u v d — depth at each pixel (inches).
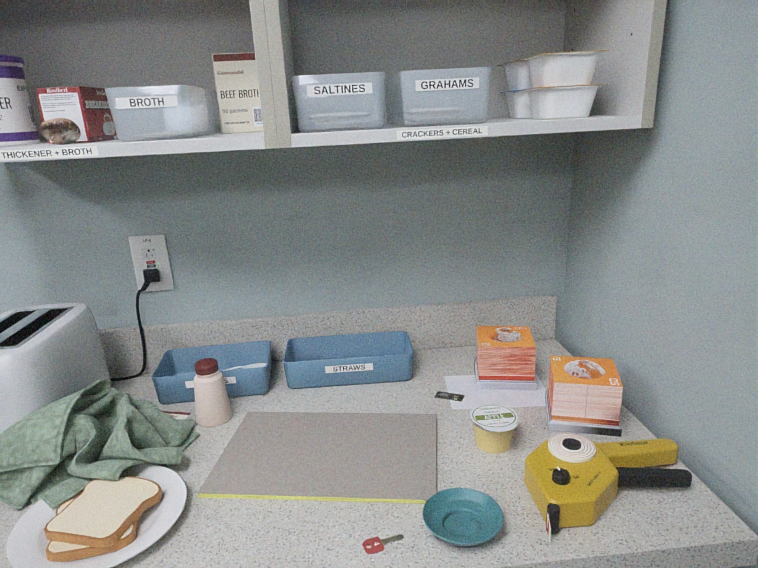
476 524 27.06
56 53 37.73
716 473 29.78
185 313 45.09
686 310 31.25
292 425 36.11
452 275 46.21
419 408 38.00
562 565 25.00
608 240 39.46
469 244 45.50
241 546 26.60
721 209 27.89
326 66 39.53
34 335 33.94
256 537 27.12
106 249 42.91
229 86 35.67
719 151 27.73
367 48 39.42
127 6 37.25
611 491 27.72
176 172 41.62
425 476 30.47
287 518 28.28
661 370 34.13
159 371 41.12
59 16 37.08
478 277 46.48
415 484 29.86
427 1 38.84
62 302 43.88
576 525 26.63
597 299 41.78
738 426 27.84
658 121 32.57
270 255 44.25
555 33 40.28
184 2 37.48
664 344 33.61
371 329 46.11
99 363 39.47
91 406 33.97
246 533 27.41
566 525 26.59
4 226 41.70
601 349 41.74
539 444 33.35
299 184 42.73
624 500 28.39
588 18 36.58
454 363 44.40
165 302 44.65
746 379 27.05
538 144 43.48
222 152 41.48
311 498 29.42
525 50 40.45
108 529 26.48
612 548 25.41
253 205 42.90
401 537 26.55
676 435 33.10
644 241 34.93
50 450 30.32
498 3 39.30
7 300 43.44
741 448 27.75
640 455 30.02
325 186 42.96
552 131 31.04
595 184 40.77
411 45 39.62
